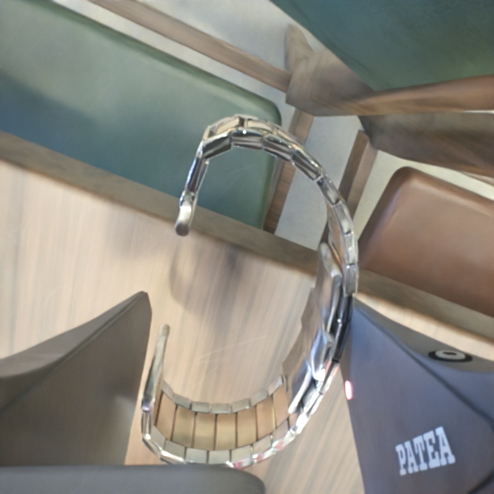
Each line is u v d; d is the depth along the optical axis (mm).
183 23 474
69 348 89
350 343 130
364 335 116
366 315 117
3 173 174
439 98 177
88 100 441
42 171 177
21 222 181
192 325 201
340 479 240
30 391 71
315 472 237
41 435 74
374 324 109
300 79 419
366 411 117
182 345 205
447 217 495
